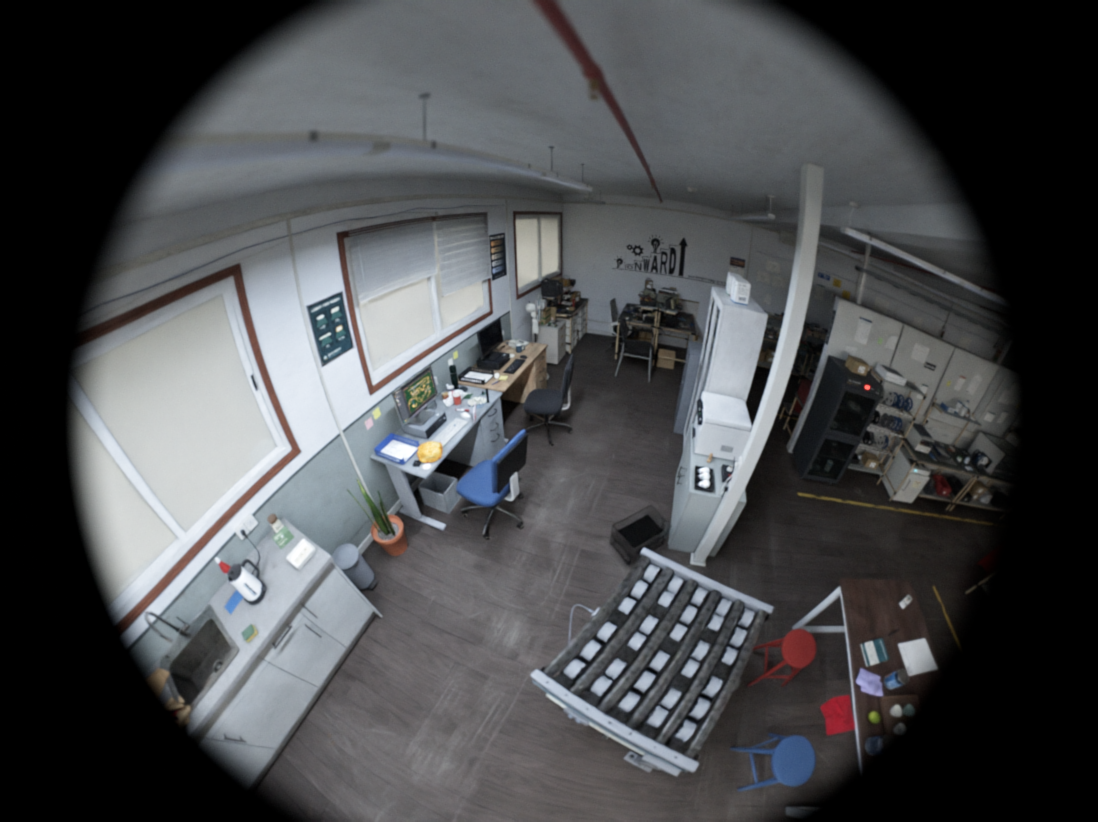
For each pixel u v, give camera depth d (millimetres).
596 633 1425
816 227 994
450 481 3071
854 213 1196
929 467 2523
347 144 484
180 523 960
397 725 1329
